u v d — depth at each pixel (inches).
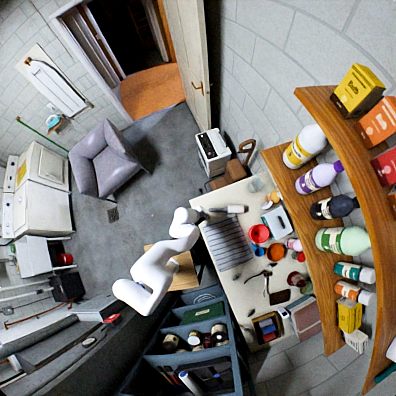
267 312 31.26
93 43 59.21
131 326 28.91
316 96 9.48
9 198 45.11
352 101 7.16
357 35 4.56
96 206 80.03
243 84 31.94
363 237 10.18
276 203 34.16
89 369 10.94
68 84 43.37
